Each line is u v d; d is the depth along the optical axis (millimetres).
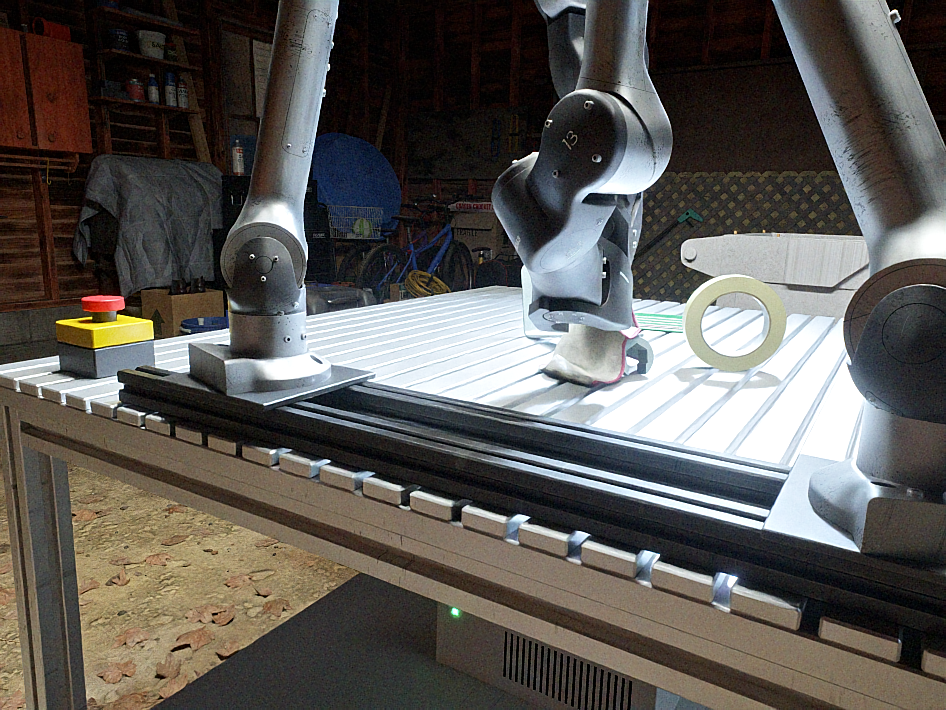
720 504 390
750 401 719
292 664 1103
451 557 470
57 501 804
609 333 827
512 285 5314
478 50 6206
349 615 1235
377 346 938
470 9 6183
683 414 666
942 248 322
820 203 4709
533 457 454
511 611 451
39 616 806
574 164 461
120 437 641
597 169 451
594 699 971
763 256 1938
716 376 823
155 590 1727
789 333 1132
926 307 306
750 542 364
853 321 335
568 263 545
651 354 811
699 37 5235
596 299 647
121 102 4340
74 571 833
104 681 1406
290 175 572
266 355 586
